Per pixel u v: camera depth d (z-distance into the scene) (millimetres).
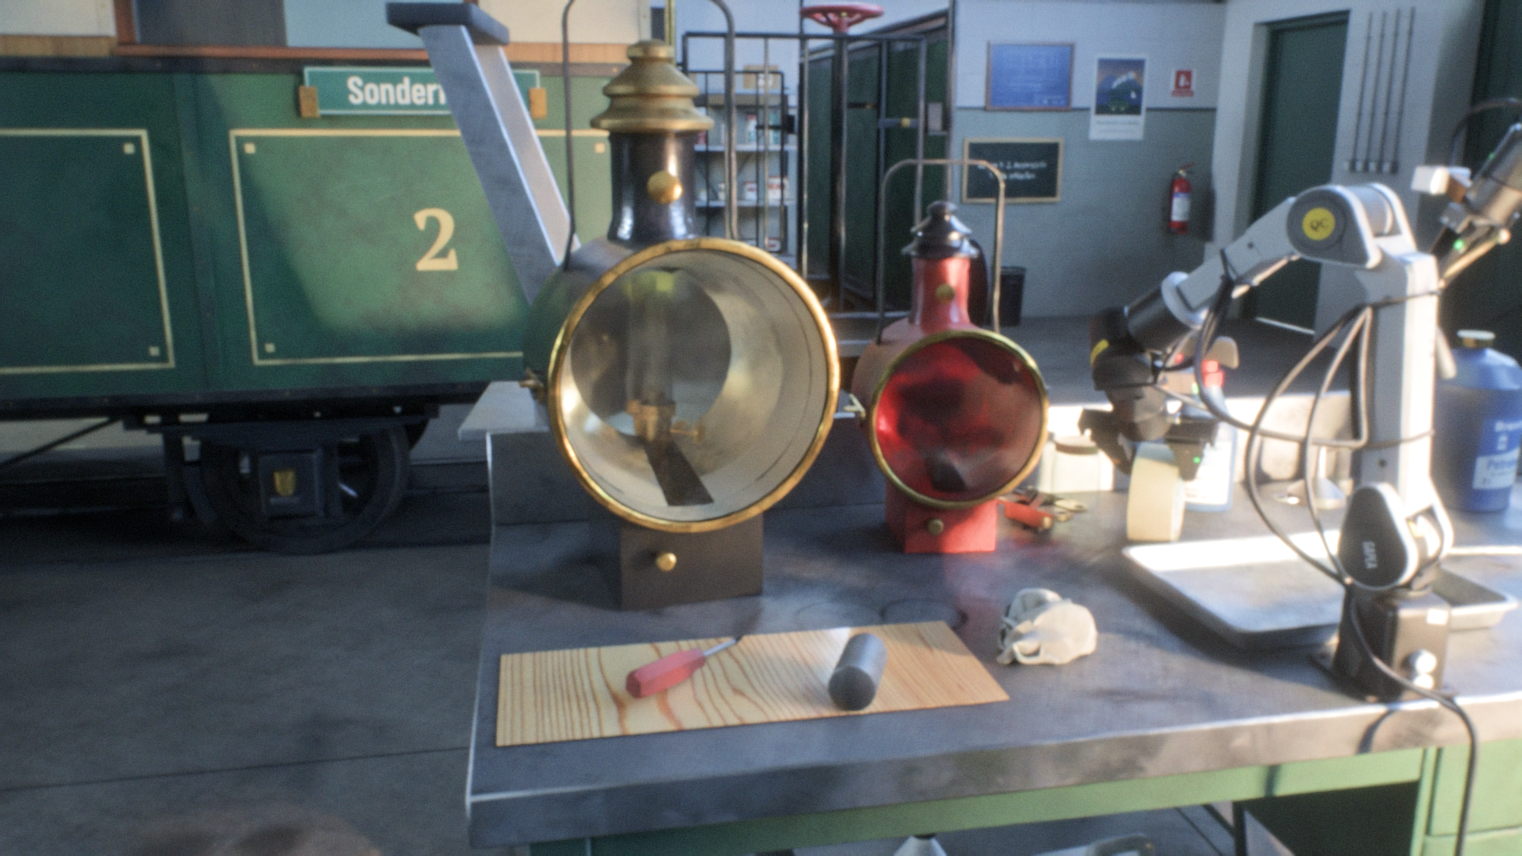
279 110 3086
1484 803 1106
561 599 1235
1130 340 1177
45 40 2958
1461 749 1085
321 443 3607
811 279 4589
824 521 1485
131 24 3001
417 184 3193
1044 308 8930
